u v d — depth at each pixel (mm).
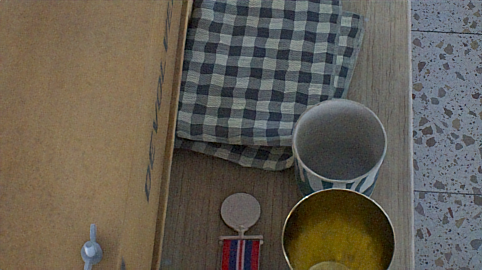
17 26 726
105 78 704
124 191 663
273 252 968
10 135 683
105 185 665
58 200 659
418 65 1820
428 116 1769
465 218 1676
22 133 683
